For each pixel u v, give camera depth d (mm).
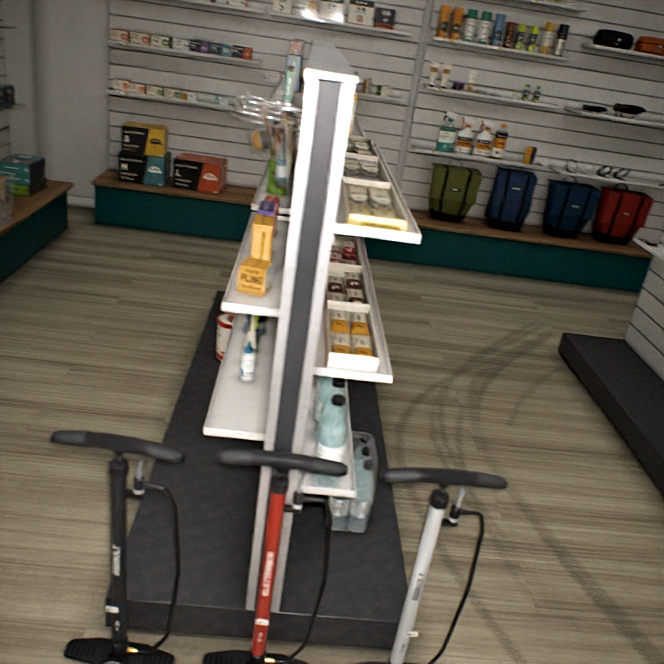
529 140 4594
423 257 4586
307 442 1671
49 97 4417
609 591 1997
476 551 1467
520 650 1754
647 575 2084
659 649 1819
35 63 4324
